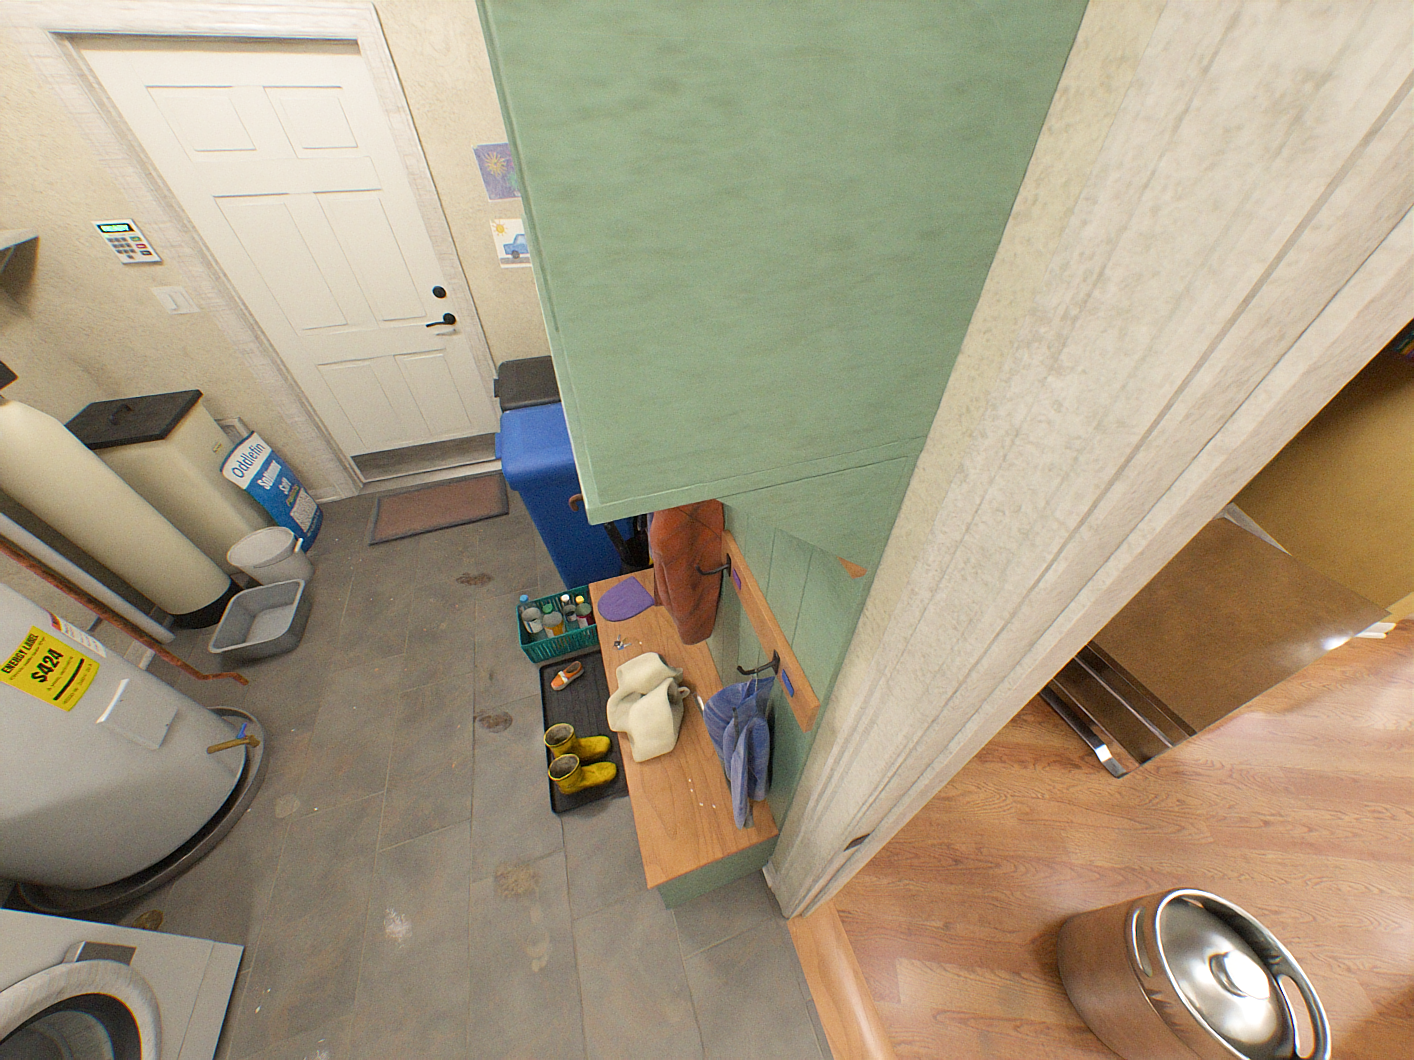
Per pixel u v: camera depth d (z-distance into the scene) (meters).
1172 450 0.265
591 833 1.683
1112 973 1.223
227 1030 1.332
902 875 1.603
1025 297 0.311
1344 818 1.738
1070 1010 1.375
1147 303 0.238
